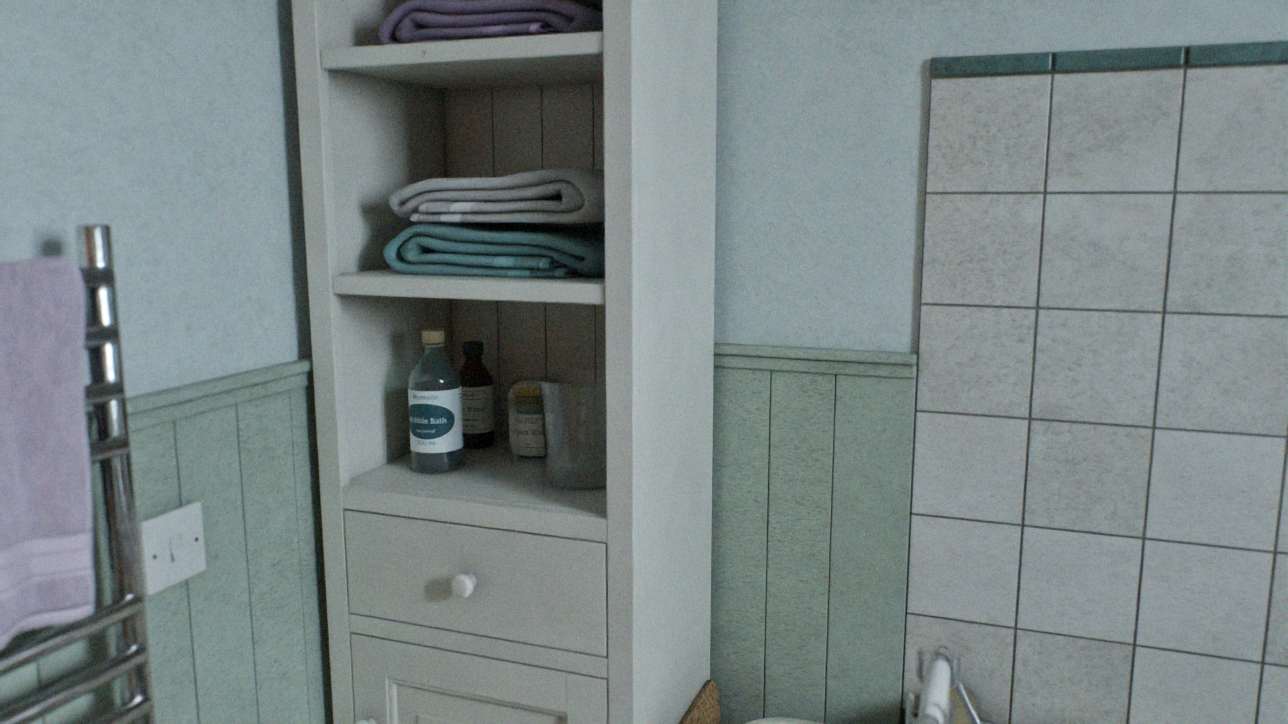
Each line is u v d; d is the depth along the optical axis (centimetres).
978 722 119.6
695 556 142.7
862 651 146.9
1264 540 126.2
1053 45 126.5
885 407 140.0
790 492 146.9
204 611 117.8
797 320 143.8
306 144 125.3
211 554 118.4
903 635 144.4
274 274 127.6
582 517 120.0
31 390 85.3
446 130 154.0
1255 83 118.8
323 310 128.5
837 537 145.4
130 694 99.8
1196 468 127.6
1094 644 135.5
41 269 85.4
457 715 132.0
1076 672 137.0
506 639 126.7
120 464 96.2
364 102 134.8
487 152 152.1
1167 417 127.9
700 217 135.4
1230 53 118.8
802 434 144.8
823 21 135.9
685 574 138.5
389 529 130.3
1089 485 132.5
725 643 154.6
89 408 101.1
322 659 139.3
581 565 121.0
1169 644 132.1
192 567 114.4
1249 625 128.4
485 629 127.5
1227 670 130.1
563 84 145.3
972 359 135.2
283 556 130.4
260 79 123.3
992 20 128.6
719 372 147.8
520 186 123.9
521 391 145.6
